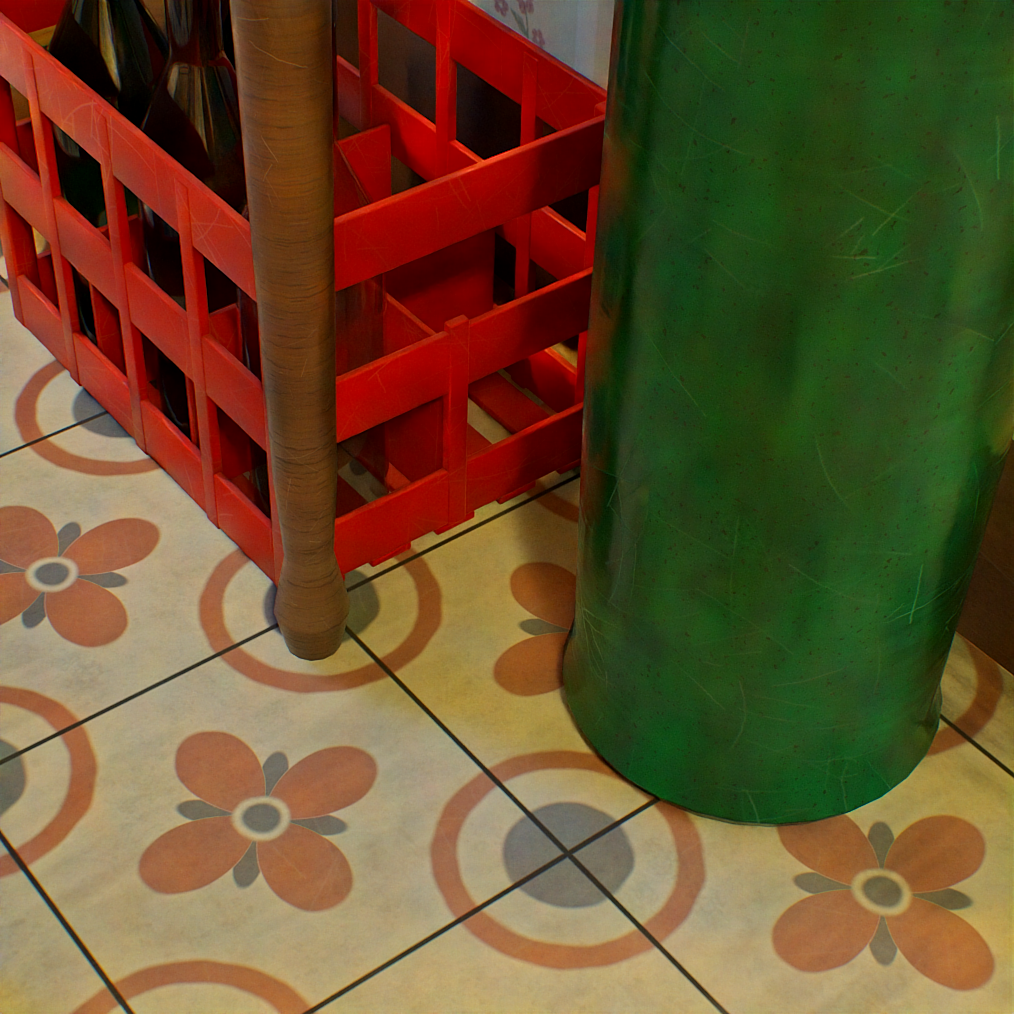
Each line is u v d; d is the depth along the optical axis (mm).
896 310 702
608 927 859
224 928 853
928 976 845
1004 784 927
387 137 1136
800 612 804
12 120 1075
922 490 768
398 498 1004
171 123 1130
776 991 837
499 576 1023
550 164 936
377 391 949
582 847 892
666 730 877
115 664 968
